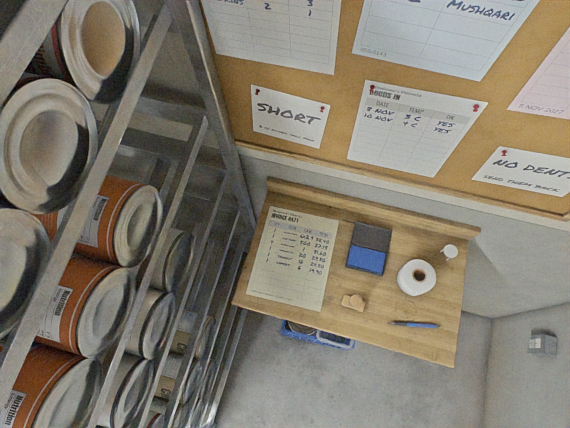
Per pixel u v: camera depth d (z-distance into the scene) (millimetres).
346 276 1074
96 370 674
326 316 1036
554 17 462
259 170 1093
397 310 1038
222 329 1941
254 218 1445
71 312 582
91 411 688
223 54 672
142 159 1143
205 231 1022
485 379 1835
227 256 2076
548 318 1494
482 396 1811
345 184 1027
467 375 1844
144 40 578
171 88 838
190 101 865
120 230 634
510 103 600
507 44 510
